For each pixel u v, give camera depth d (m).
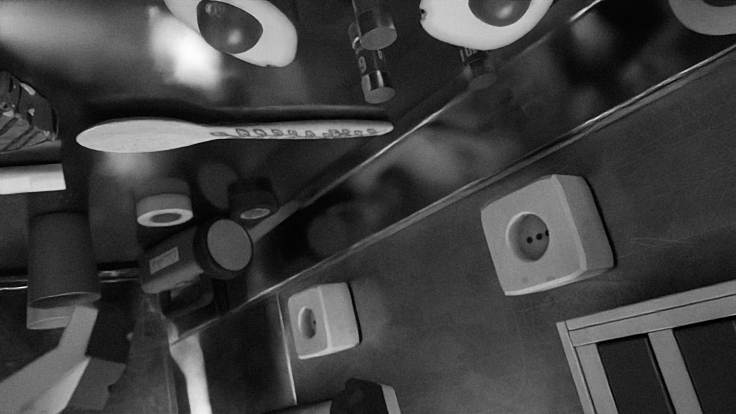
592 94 0.425
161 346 0.906
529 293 0.494
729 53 0.356
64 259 0.587
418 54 0.461
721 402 0.306
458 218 0.560
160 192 0.619
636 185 0.420
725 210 0.374
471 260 0.547
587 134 0.449
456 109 0.533
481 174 0.509
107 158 0.511
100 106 0.427
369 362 0.669
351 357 0.697
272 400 0.855
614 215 0.434
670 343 0.329
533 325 0.491
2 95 0.355
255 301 0.875
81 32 0.344
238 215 0.699
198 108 0.463
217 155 0.560
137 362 0.874
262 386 0.880
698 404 0.317
